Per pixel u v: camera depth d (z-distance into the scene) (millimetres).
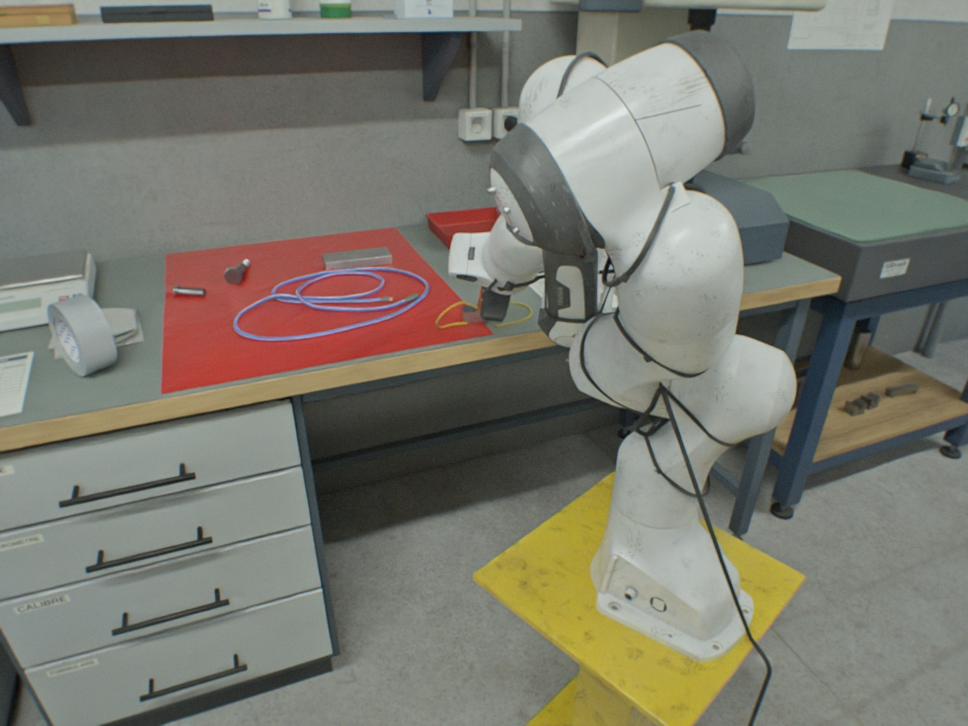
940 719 1443
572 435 2402
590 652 825
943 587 1780
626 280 525
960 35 2244
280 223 1659
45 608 1114
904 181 2089
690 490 796
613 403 781
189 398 1023
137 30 1159
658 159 489
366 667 1561
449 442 2195
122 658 1225
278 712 1456
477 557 1876
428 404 2092
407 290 1378
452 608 1717
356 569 1831
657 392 727
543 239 516
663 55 491
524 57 1703
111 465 1044
